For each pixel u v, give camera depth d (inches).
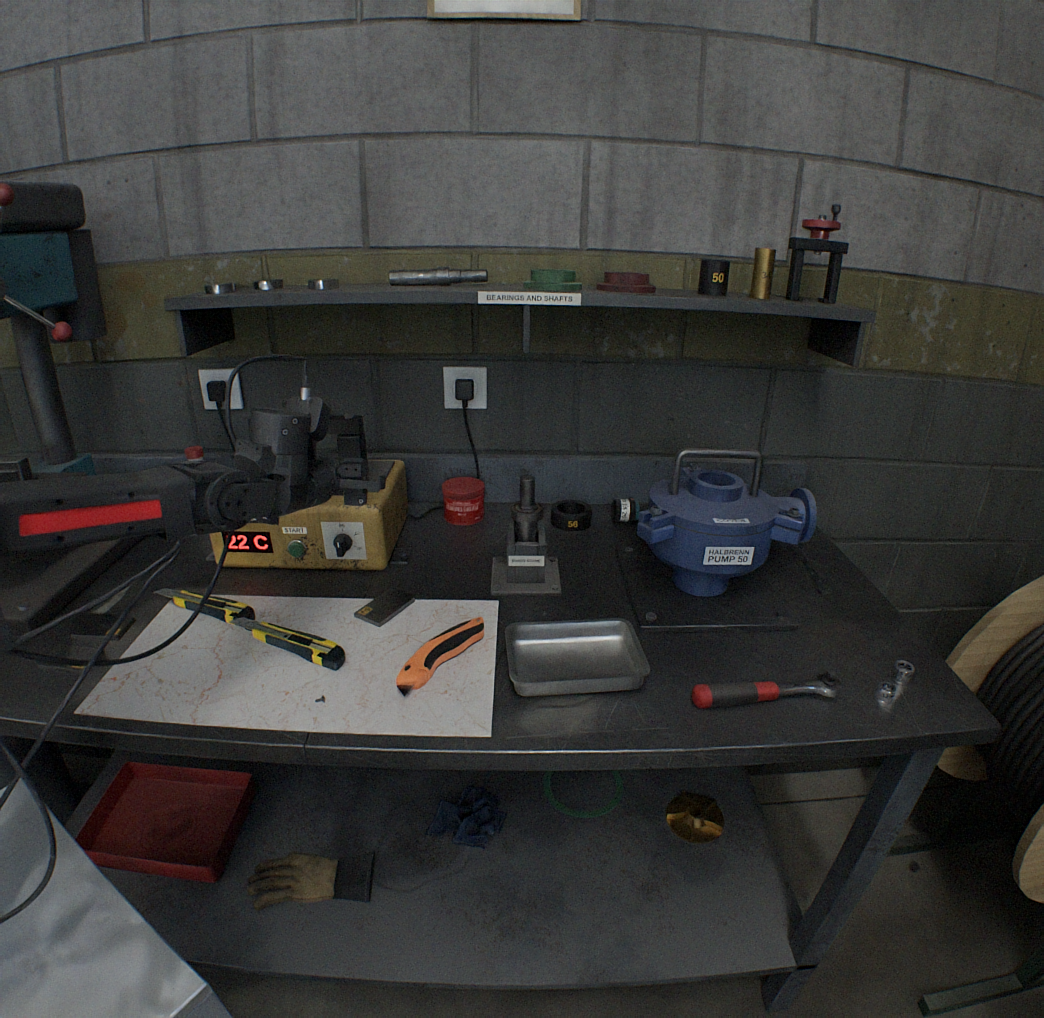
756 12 34.72
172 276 41.64
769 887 44.48
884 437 48.23
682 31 35.51
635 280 37.33
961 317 43.78
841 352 39.55
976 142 37.88
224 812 49.61
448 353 44.90
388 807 51.64
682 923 42.00
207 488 20.93
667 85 37.00
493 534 43.78
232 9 33.87
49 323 31.48
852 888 33.80
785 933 40.74
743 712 27.36
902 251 41.66
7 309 29.92
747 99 37.31
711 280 38.24
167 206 39.45
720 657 31.16
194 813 49.15
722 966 38.70
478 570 39.03
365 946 39.82
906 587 54.96
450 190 39.89
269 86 36.34
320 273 42.05
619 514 44.89
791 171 39.36
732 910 42.81
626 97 37.36
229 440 46.04
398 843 48.27
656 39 35.67
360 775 54.82
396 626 33.01
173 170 38.39
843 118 37.66
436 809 51.69
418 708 27.21
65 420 37.64
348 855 46.88
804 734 25.95
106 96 35.69
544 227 41.09
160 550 40.24
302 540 37.32
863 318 36.36
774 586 37.78
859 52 35.68
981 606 56.46
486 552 41.27
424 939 40.64
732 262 42.30
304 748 25.00
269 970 37.42
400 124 37.88
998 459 49.25
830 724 26.48
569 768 25.61
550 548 41.99
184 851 45.51
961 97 36.51
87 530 17.20
